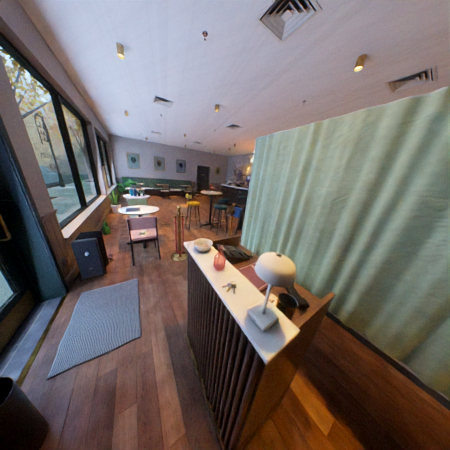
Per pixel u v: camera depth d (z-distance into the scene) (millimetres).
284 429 857
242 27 1534
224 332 581
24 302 1326
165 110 3768
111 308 1496
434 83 2078
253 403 489
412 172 503
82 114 3363
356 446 821
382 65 1853
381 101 2604
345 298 719
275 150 978
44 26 1715
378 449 817
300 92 2545
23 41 1453
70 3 1445
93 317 1392
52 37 1856
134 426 824
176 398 940
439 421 937
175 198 8264
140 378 1015
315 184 786
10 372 992
